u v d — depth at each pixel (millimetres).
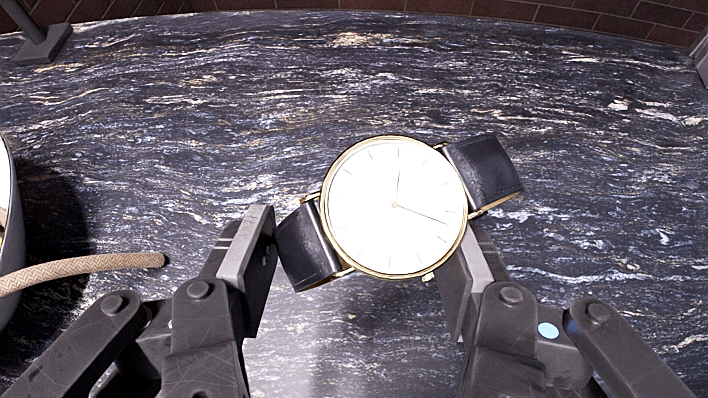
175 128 319
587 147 294
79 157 312
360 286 253
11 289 172
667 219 262
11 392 53
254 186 290
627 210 267
